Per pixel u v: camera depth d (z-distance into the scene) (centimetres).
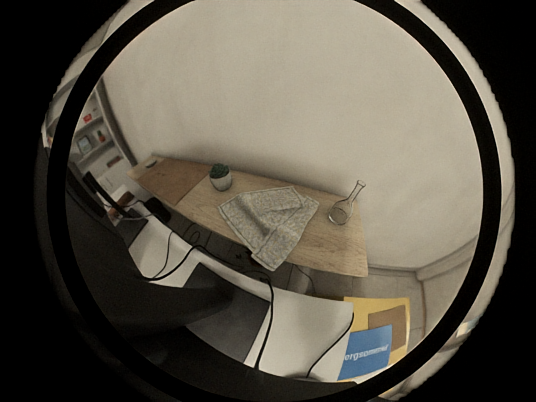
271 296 21.0
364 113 21.0
